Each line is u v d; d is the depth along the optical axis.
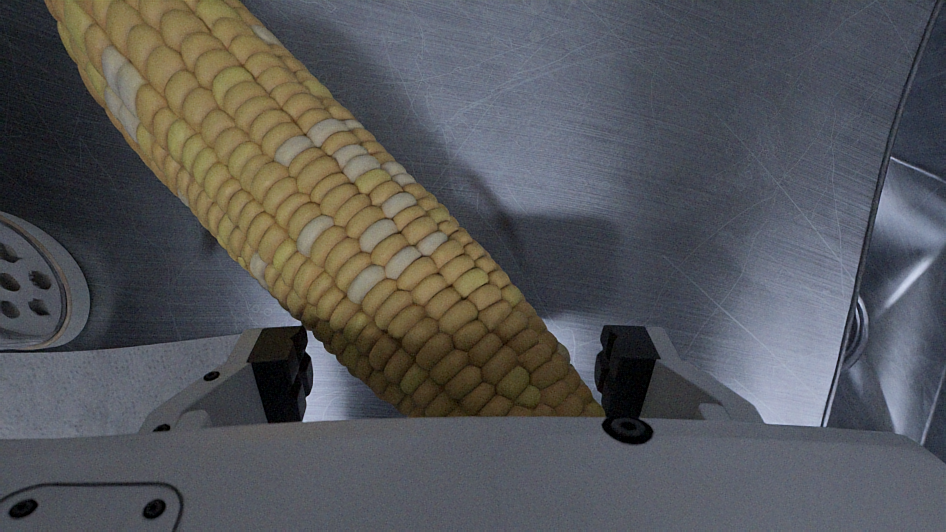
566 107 0.185
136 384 0.195
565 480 0.075
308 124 0.094
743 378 0.255
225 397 0.096
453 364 0.106
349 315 0.104
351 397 0.223
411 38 0.163
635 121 0.192
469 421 0.082
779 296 0.239
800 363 0.257
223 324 0.196
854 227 0.229
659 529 0.072
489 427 0.081
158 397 0.200
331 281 0.103
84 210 0.164
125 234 0.171
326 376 0.217
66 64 0.148
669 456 0.081
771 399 0.263
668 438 0.084
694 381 0.111
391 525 0.067
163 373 0.196
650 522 0.073
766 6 0.178
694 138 0.199
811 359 0.258
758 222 0.221
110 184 0.163
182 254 0.179
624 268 0.221
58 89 0.150
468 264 0.106
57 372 0.184
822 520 0.078
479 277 0.106
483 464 0.075
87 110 0.153
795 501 0.079
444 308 0.104
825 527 0.077
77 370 0.186
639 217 0.212
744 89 0.191
